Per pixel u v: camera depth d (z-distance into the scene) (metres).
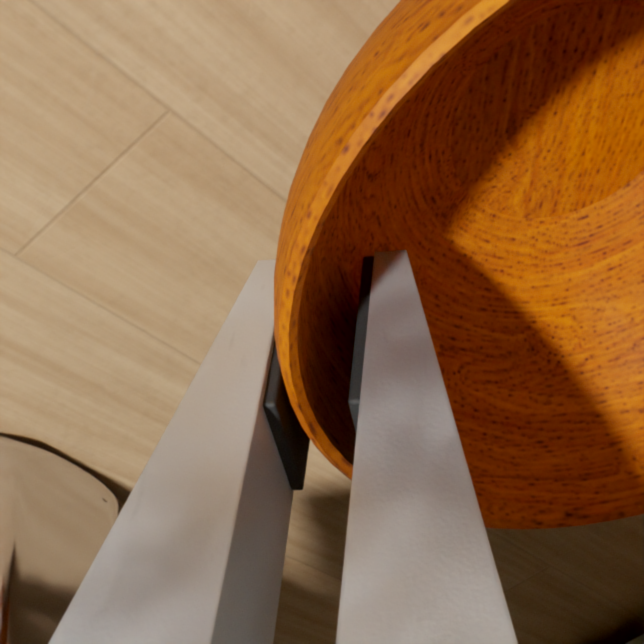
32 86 0.151
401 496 0.118
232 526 0.119
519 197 0.177
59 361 0.195
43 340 0.190
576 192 0.179
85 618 0.113
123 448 0.218
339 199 0.147
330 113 0.114
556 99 0.163
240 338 0.145
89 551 0.208
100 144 0.161
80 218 0.171
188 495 0.124
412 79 0.101
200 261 0.183
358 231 0.158
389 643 0.103
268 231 0.181
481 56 0.153
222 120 0.162
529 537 0.283
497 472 0.175
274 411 0.136
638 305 0.186
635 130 0.171
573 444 0.182
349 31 0.155
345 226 0.153
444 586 0.107
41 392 0.200
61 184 0.165
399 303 0.144
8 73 0.149
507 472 0.176
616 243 0.184
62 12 0.144
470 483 0.117
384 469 0.121
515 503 0.173
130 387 0.204
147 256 0.180
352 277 0.160
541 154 0.171
